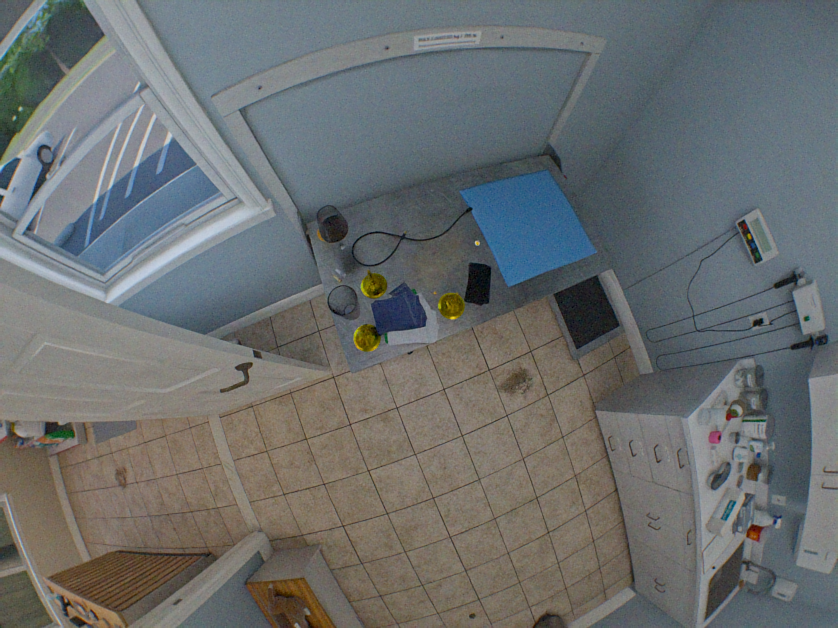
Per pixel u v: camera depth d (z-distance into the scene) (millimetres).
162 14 216
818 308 396
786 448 581
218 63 406
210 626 659
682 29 465
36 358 234
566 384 1799
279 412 1738
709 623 526
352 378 1797
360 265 1021
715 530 667
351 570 1505
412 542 1566
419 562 1531
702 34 439
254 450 1676
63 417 500
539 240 1050
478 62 672
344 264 1022
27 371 232
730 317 959
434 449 1708
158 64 292
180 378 723
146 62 286
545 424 1742
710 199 885
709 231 960
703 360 1201
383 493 1641
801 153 308
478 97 819
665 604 914
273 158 771
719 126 653
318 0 369
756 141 504
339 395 1774
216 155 640
